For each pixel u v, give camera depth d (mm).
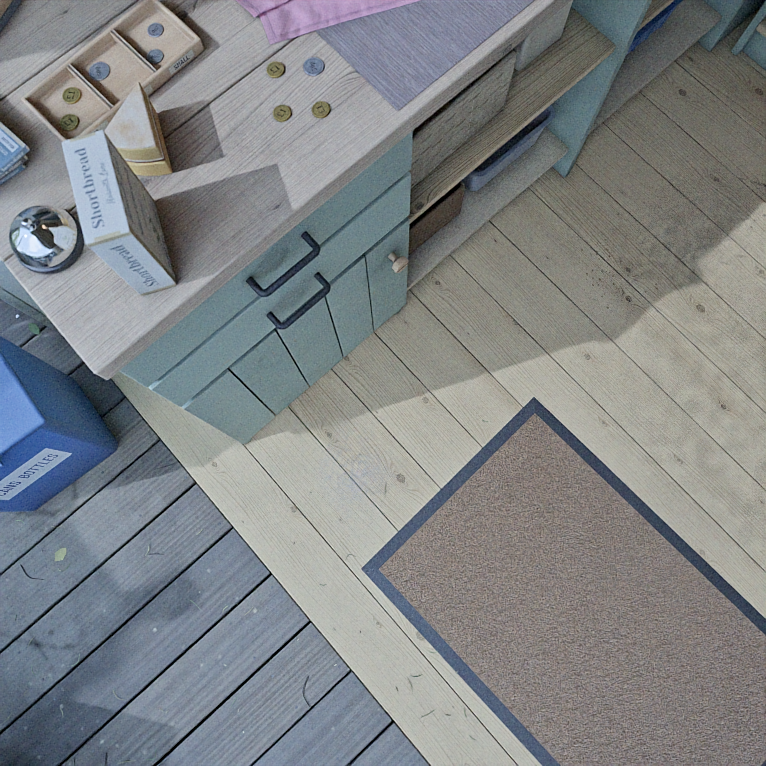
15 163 835
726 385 1691
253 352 1162
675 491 1635
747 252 1771
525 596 1581
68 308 811
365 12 895
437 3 898
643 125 1859
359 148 853
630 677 1538
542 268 1769
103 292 815
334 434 1679
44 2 910
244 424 1455
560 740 1511
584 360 1712
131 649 1574
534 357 1715
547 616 1570
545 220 1800
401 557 1605
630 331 1727
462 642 1560
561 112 1639
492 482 1642
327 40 888
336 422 1686
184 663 1565
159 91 876
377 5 897
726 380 1694
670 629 1559
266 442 1678
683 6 1805
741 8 1787
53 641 1580
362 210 1041
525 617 1570
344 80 875
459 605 1579
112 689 1555
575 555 1600
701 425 1670
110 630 1584
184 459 1671
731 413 1675
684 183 1817
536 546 1606
